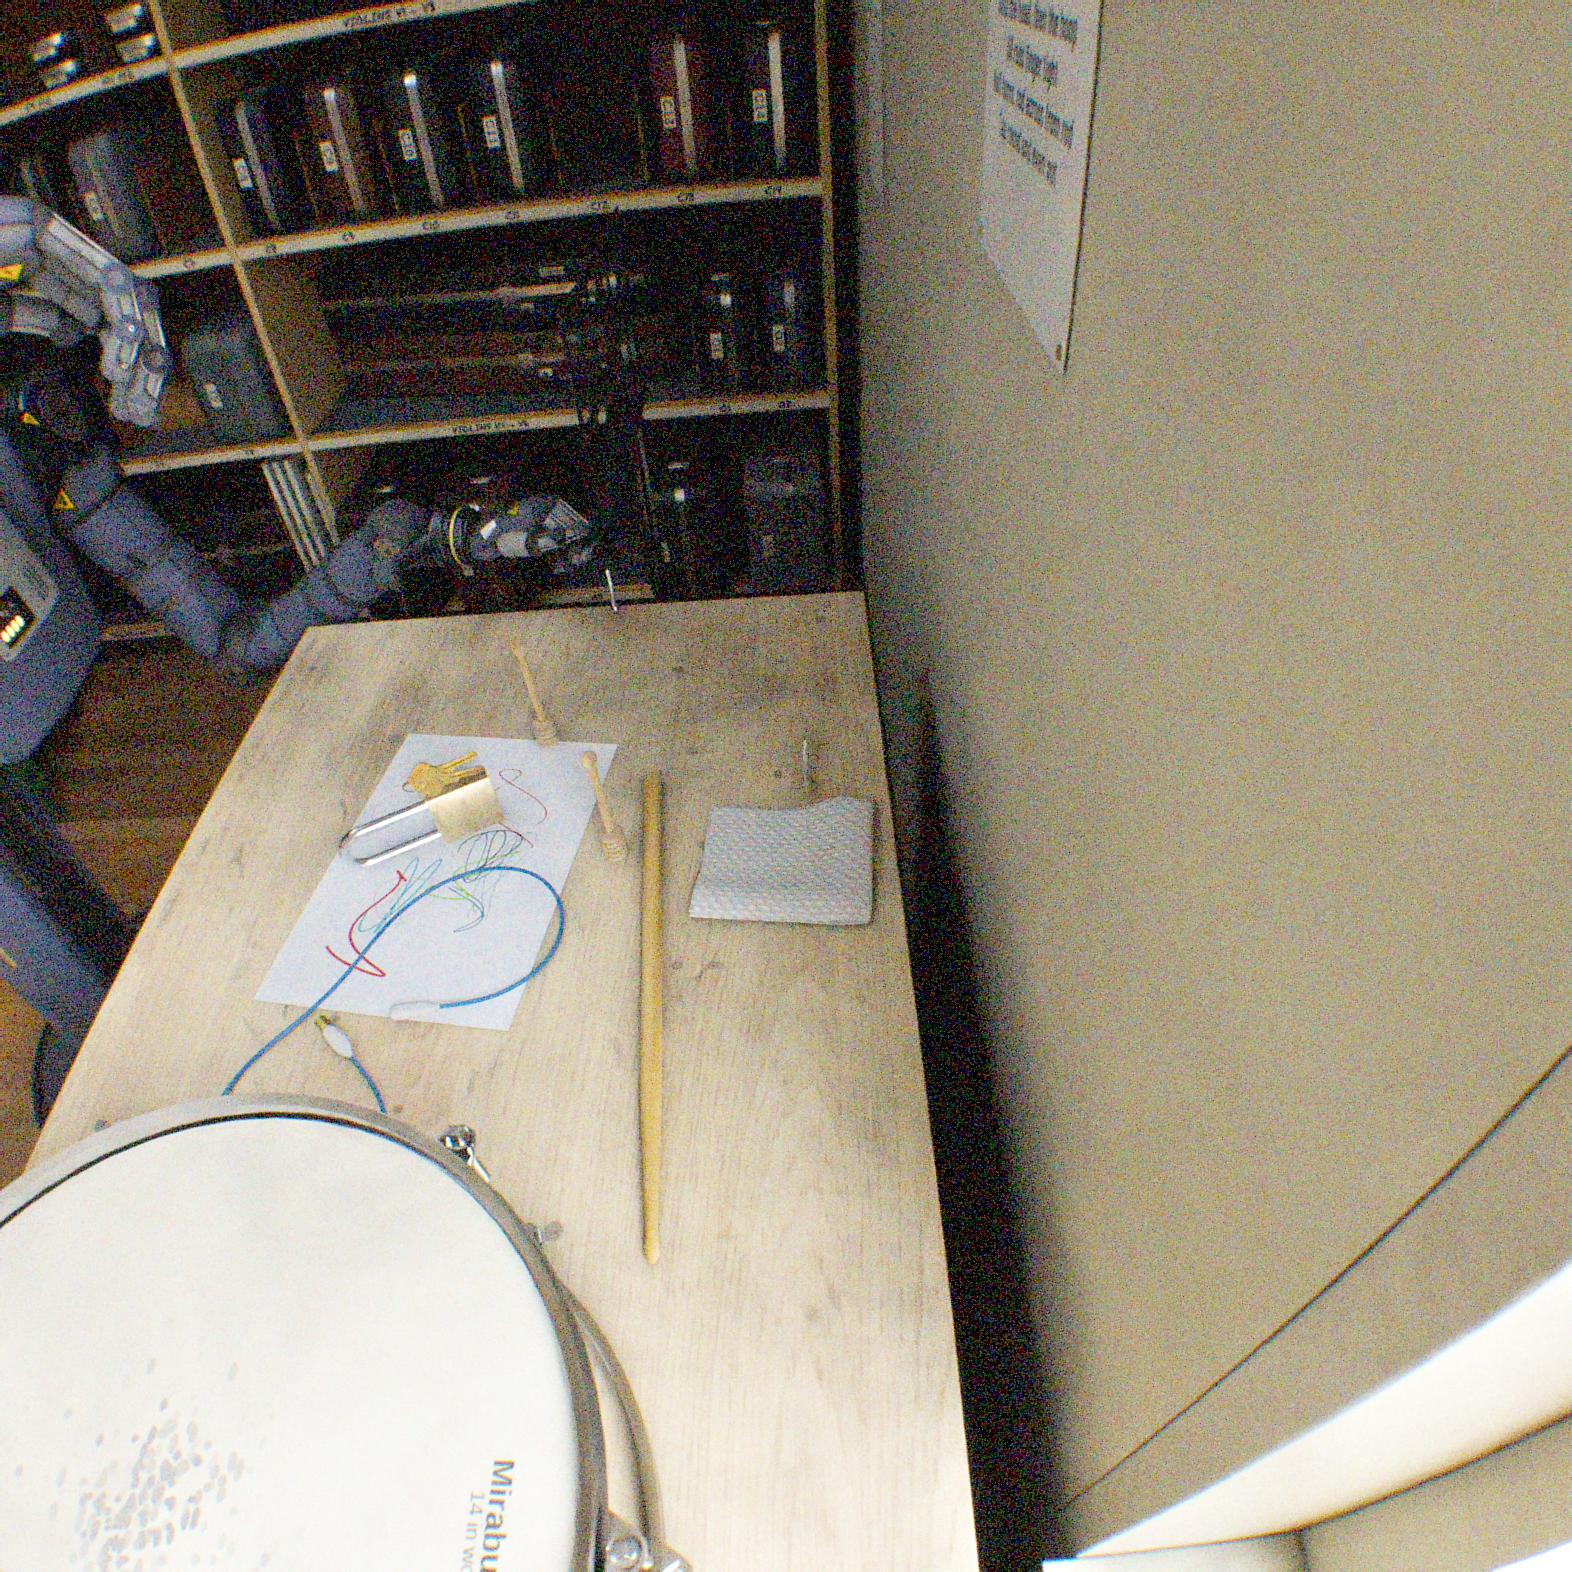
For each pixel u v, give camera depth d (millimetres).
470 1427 353
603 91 1954
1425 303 177
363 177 1631
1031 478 531
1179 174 292
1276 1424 263
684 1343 510
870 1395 485
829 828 759
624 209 1659
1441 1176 188
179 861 796
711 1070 629
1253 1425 279
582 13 1845
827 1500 451
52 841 1064
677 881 747
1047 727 526
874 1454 465
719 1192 571
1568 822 151
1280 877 262
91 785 2009
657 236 1887
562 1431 351
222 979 704
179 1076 644
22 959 1033
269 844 804
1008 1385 730
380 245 2163
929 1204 557
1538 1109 158
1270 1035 271
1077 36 370
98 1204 422
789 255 1923
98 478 946
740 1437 474
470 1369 369
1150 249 325
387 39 1856
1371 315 197
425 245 2169
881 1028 644
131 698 2231
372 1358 372
